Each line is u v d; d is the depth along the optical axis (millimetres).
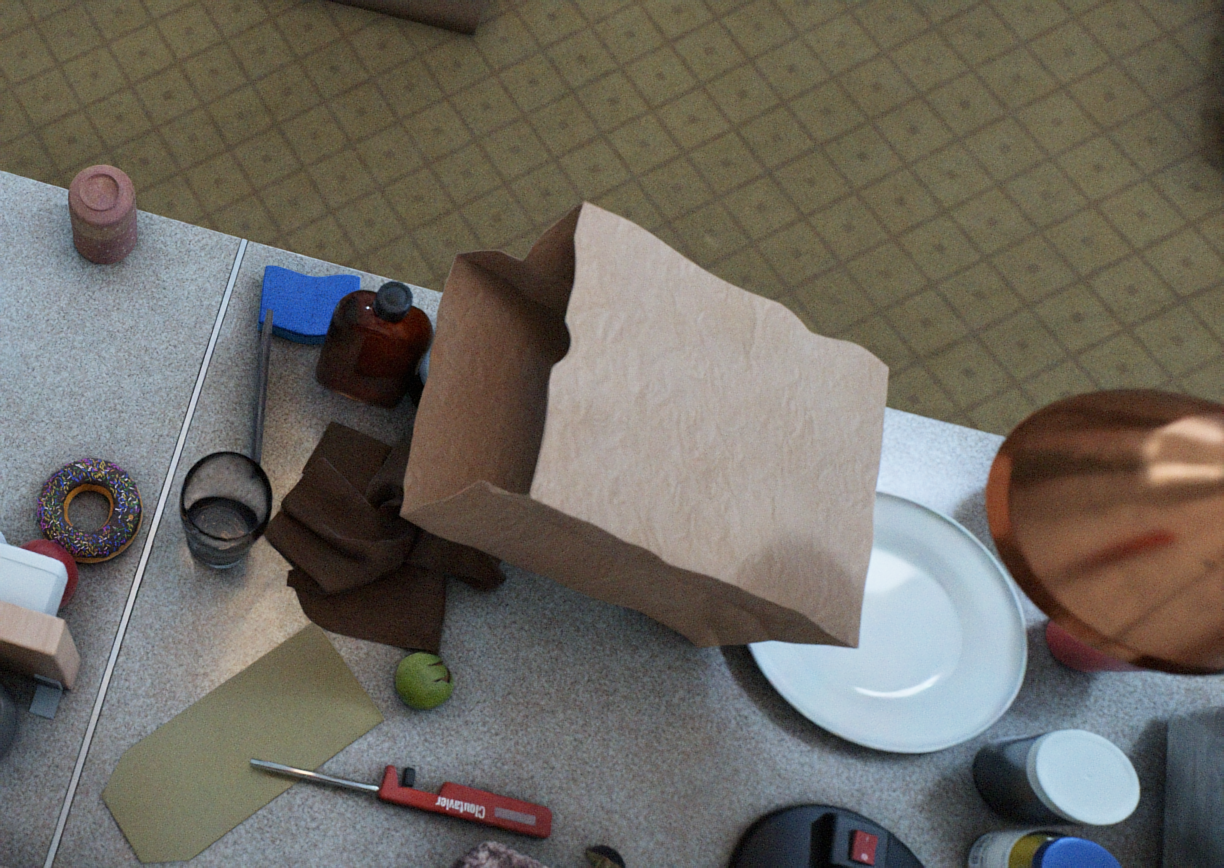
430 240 2326
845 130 2386
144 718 1229
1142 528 850
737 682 1240
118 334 1354
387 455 1305
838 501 1133
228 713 1229
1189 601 850
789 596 1082
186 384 1336
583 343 1031
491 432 1177
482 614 1260
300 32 2464
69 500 1280
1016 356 2250
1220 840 1127
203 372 1341
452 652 1248
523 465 1191
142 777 1211
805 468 1122
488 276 1207
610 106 2408
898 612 1253
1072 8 2456
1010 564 912
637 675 1242
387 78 2431
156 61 2446
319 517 1282
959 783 1214
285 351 1347
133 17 2476
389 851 1192
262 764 1202
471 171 2369
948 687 1228
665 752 1220
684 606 1188
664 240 2322
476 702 1234
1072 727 1230
